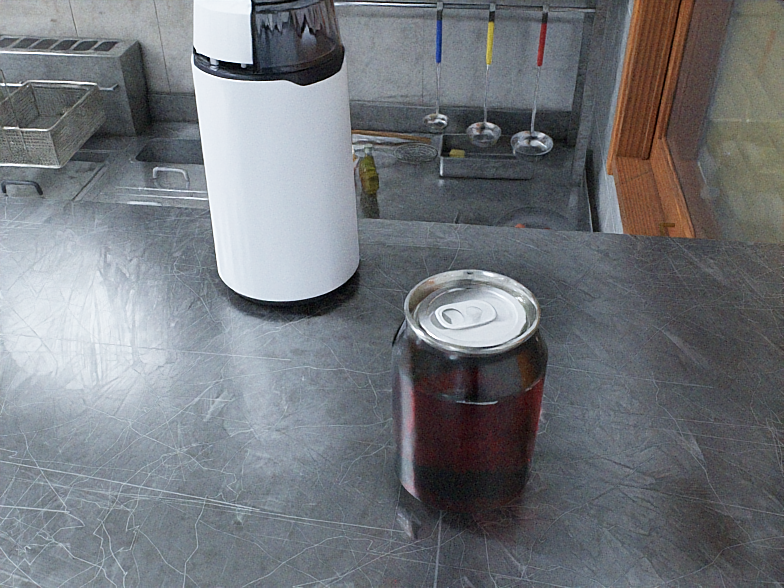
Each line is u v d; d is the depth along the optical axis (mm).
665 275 523
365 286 517
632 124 1725
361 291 513
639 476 390
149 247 557
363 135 2381
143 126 2438
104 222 584
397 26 2238
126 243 561
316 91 426
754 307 495
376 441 410
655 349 465
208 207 2042
